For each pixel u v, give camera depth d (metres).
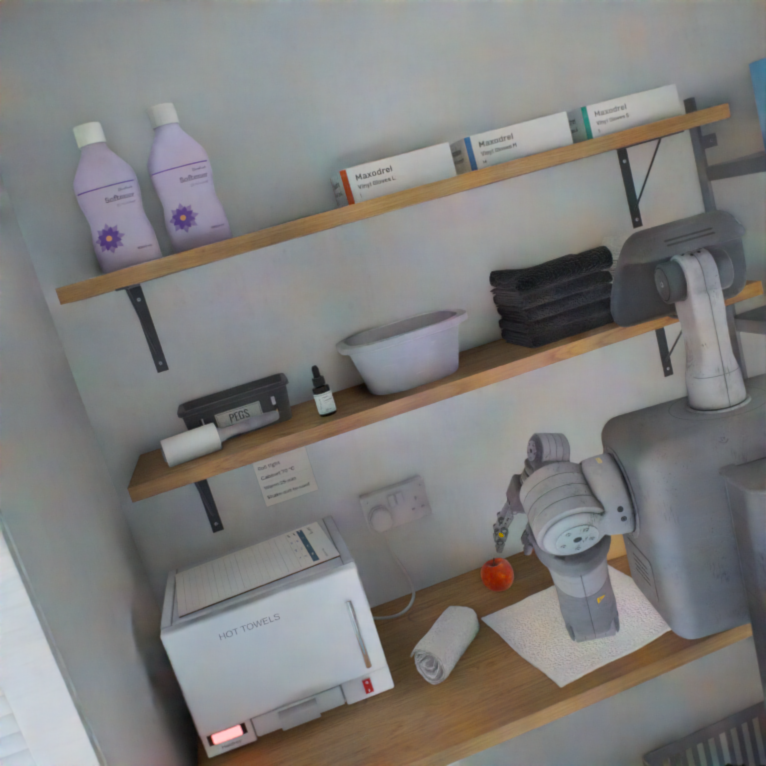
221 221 1.444
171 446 1.405
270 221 1.605
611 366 1.826
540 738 1.933
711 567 0.948
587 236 1.766
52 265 1.523
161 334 1.589
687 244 0.949
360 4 1.581
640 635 1.382
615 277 1.011
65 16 1.463
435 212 1.679
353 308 1.670
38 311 1.435
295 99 1.580
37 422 1.197
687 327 0.992
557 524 0.994
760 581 0.863
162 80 1.519
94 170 1.379
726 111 1.514
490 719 1.281
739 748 2.082
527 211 1.725
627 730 1.989
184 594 1.428
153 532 1.643
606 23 1.703
